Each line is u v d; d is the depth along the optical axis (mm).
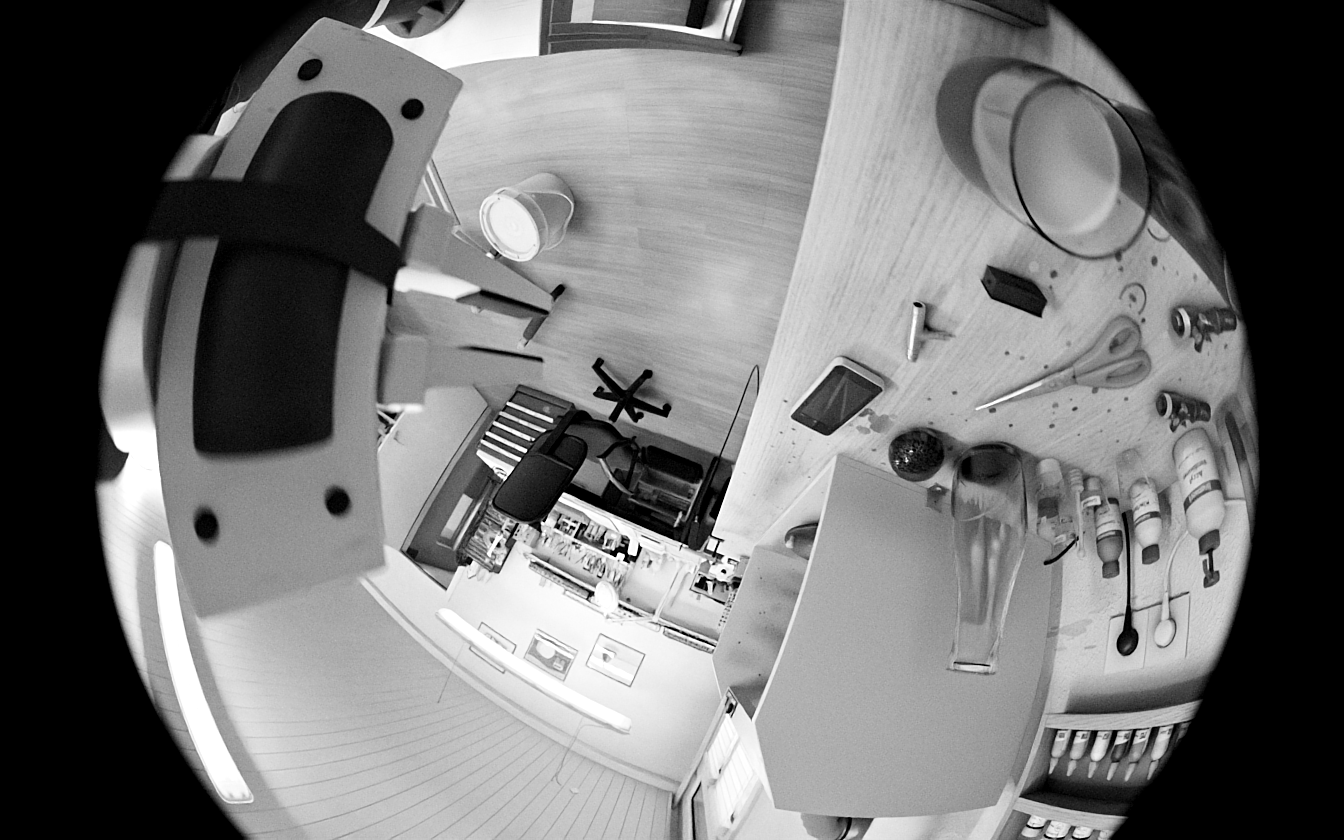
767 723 283
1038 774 129
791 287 259
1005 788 176
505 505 1502
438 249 66
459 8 92
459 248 74
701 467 2793
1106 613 186
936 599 331
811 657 315
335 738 671
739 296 1255
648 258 1253
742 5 307
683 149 808
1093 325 121
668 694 2346
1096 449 187
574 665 2452
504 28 131
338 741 670
